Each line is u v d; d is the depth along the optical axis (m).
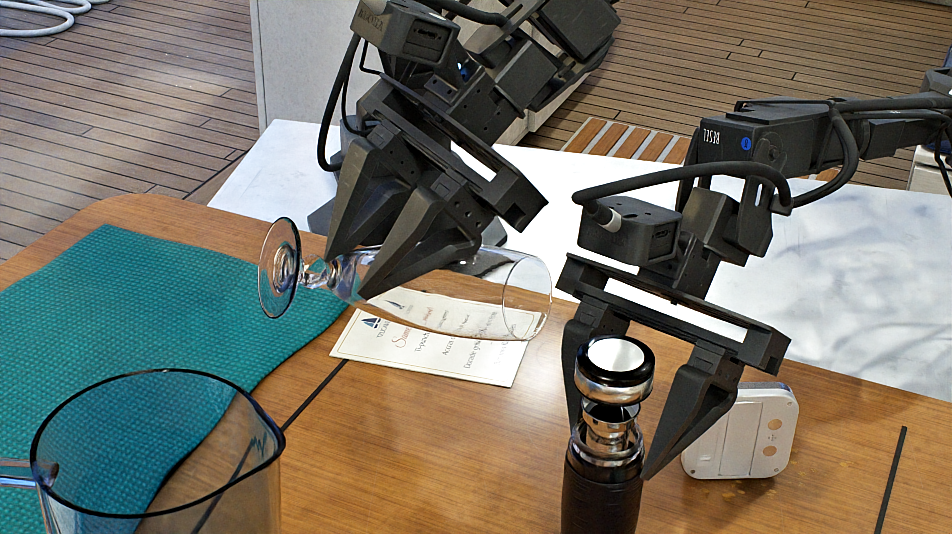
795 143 0.793
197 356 1.003
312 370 0.993
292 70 2.501
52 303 1.063
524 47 0.751
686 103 3.168
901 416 0.962
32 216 2.626
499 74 0.751
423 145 0.757
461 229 0.757
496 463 0.906
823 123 0.819
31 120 3.002
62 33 3.455
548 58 0.782
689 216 0.790
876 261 1.339
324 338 1.030
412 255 0.749
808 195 0.776
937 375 1.172
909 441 0.937
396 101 0.800
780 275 1.311
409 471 0.897
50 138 2.926
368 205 0.792
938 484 0.898
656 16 3.665
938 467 0.913
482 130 0.752
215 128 2.989
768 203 0.782
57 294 1.074
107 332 1.029
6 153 2.859
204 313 1.054
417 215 0.720
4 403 0.950
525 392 0.976
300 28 2.443
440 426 0.939
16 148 2.880
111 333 1.028
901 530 0.858
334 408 0.954
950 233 1.392
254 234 1.168
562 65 0.790
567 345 0.797
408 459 0.907
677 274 0.752
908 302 1.274
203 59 3.329
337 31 2.410
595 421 0.750
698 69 3.349
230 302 1.069
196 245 1.150
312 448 0.915
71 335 1.025
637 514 0.794
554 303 1.080
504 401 0.966
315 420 0.942
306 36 2.446
